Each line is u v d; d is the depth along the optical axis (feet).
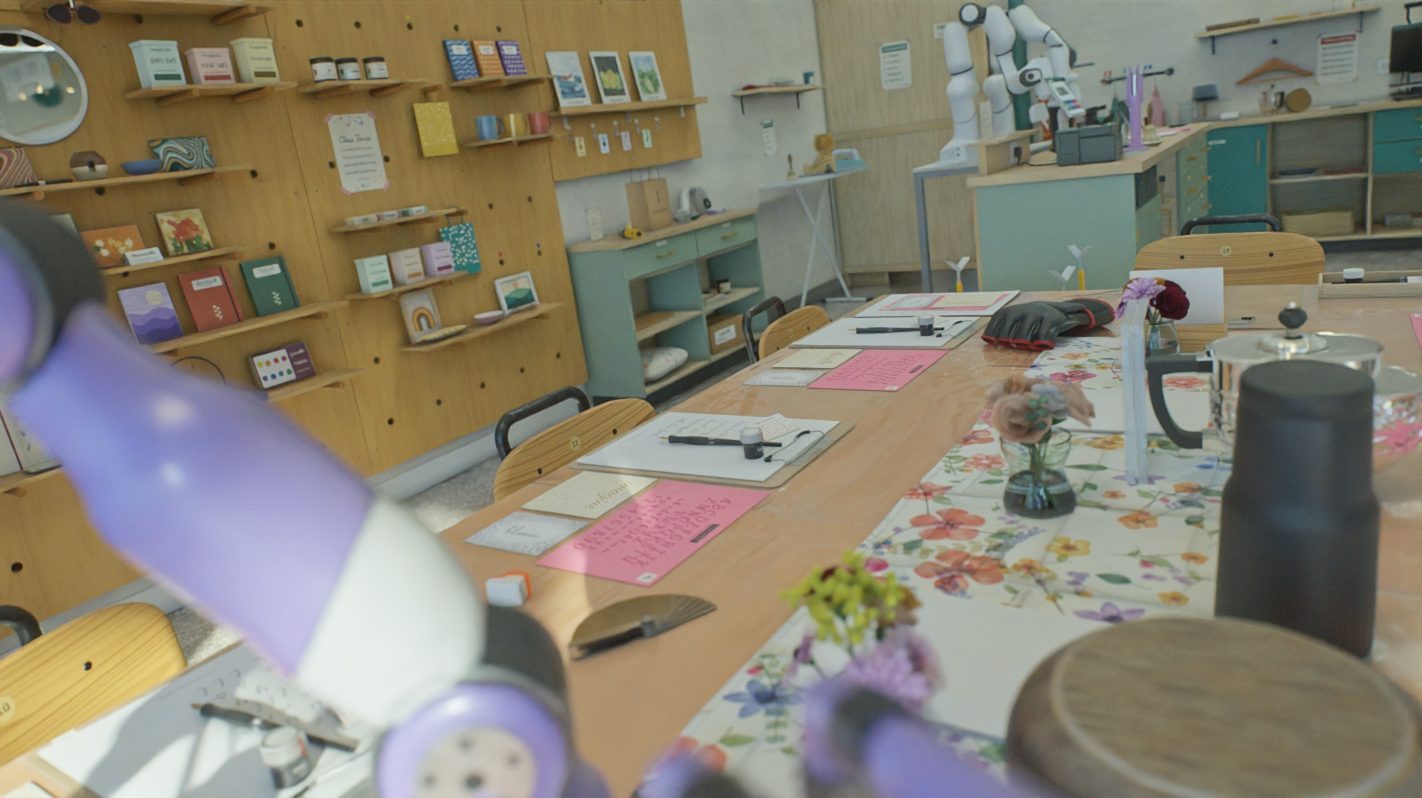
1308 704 1.406
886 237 21.176
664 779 0.671
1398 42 17.461
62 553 8.359
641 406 5.177
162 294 8.972
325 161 10.487
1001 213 11.022
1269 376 2.074
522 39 13.003
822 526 3.269
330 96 10.528
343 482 1.080
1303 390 1.975
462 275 12.017
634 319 15.018
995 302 6.442
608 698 2.415
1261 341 2.970
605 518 3.617
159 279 9.019
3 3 7.931
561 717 1.126
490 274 12.569
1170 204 12.853
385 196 11.158
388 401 11.234
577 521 3.615
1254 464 2.071
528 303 13.026
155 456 0.964
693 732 2.217
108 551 8.675
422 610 1.070
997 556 2.868
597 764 2.159
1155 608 2.466
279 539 1.003
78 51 8.410
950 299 6.727
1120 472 3.359
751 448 3.969
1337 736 1.329
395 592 1.052
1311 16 18.174
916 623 1.851
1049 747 1.437
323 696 1.062
